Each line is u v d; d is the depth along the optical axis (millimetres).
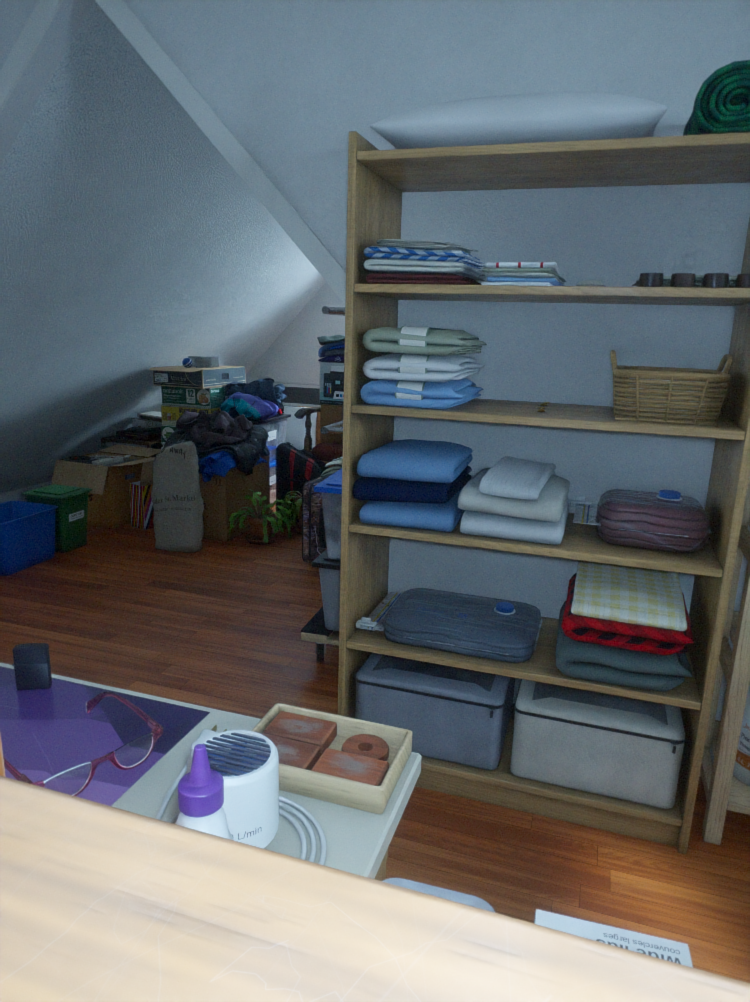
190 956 111
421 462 1676
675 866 1623
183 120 2858
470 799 1833
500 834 1708
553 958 113
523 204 1804
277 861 131
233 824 546
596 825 1737
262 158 1991
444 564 2098
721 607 1507
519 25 1715
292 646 2678
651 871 1605
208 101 2002
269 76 1932
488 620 1843
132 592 3161
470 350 1786
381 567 2069
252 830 554
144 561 3576
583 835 1714
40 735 750
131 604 3027
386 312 1857
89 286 3308
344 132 1903
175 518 3698
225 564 3570
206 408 4475
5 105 2212
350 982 107
